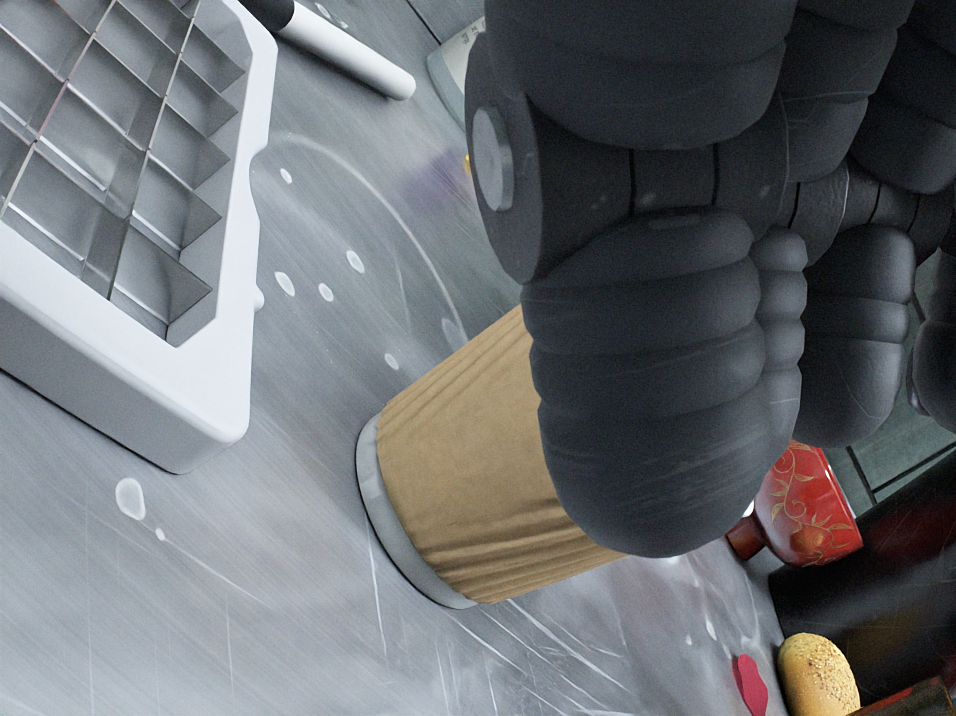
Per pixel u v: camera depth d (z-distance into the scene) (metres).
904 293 0.065
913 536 0.460
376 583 0.153
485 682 0.166
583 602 0.234
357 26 0.348
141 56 0.160
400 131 0.319
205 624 0.110
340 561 0.147
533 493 0.147
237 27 0.197
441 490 0.154
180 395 0.110
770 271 0.054
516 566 0.156
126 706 0.089
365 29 0.357
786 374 0.056
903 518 0.476
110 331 0.103
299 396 0.164
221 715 0.102
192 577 0.113
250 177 0.192
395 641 0.147
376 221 0.248
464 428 0.153
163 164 0.158
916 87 0.055
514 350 0.153
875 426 0.068
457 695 0.154
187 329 0.131
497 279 0.328
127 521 0.107
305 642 0.126
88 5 0.148
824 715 0.382
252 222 0.152
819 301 0.066
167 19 0.174
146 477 0.115
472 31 0.407
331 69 0.286
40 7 0.128
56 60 0.136
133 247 0.124
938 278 0.072
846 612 0.464
